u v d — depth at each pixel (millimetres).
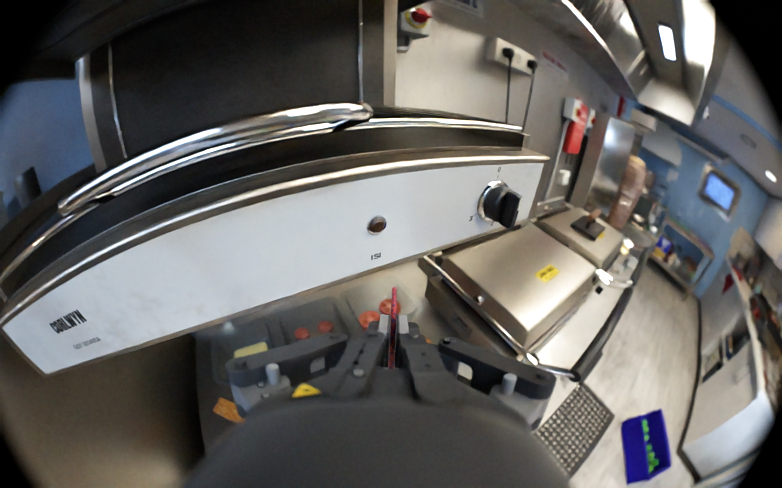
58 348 59
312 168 130
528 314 410
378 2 257
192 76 218
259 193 109
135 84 163
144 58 144
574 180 1217
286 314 653
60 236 87
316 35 269
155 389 304
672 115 586
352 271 170
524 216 245
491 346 471
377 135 201
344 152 144
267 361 82
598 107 907
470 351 98
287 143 189
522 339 401
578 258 553
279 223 123
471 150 180
